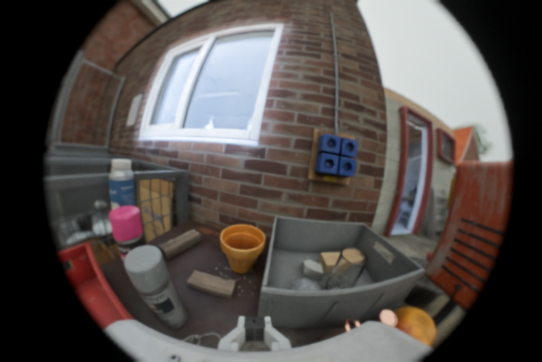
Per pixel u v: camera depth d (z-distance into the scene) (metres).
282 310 0.133
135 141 0.611
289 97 0.493
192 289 0.187
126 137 0.631
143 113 0.609
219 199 0.550
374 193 0.481
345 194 0.496
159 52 0.557
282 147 0.510
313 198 0.510
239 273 0.291
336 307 0.128
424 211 1.345
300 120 0.496
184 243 0.314
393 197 1.539
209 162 0.545
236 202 0.543
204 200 0.560
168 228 0.478
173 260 0.250
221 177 0.543
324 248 0.421
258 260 0.368
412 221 1.573
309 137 0.497
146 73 0.580
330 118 0.483
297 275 0.303
